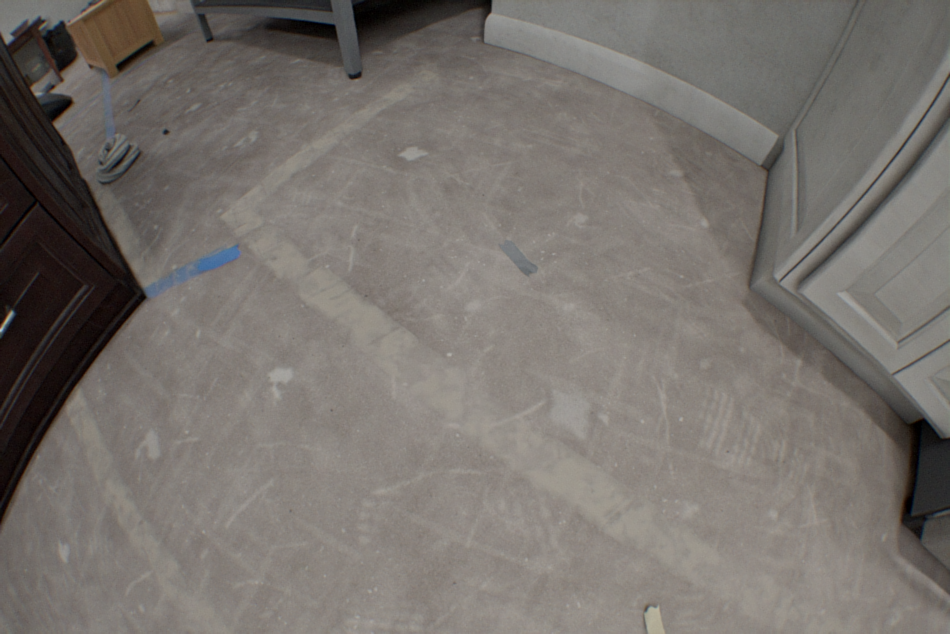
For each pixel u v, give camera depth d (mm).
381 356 559
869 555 351
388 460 488
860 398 506
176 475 456
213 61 1161
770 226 647
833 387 521
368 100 897
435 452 494
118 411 496
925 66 142
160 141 881
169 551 397
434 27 1163
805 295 451
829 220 367
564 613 388
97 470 439
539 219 689
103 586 340
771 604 355
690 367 551
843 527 392
